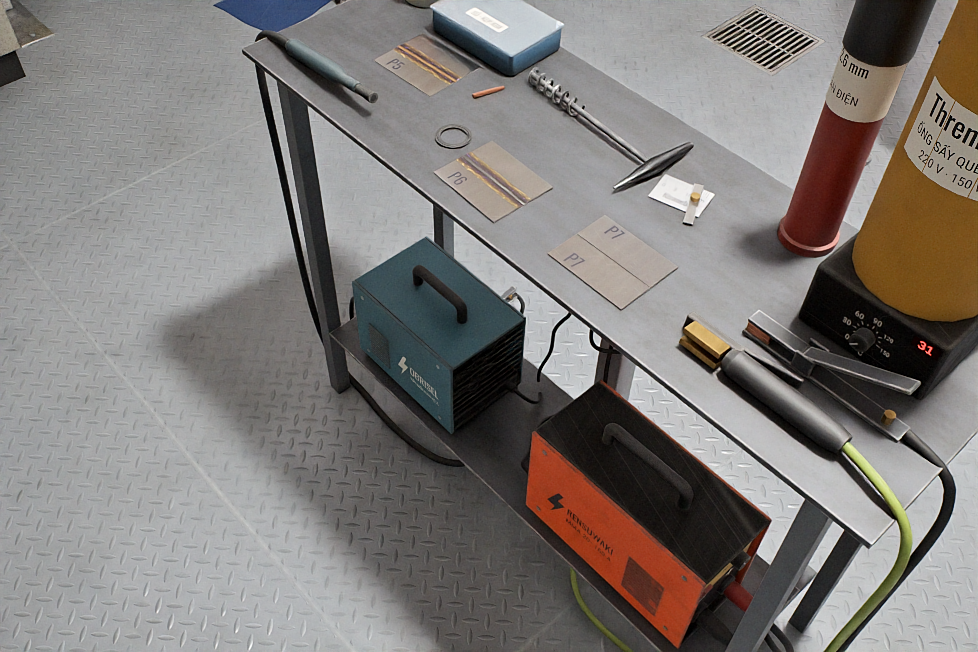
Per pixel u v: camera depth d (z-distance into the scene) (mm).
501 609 1721
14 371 2042
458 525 1826
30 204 2369
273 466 1903
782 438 1004
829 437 975
